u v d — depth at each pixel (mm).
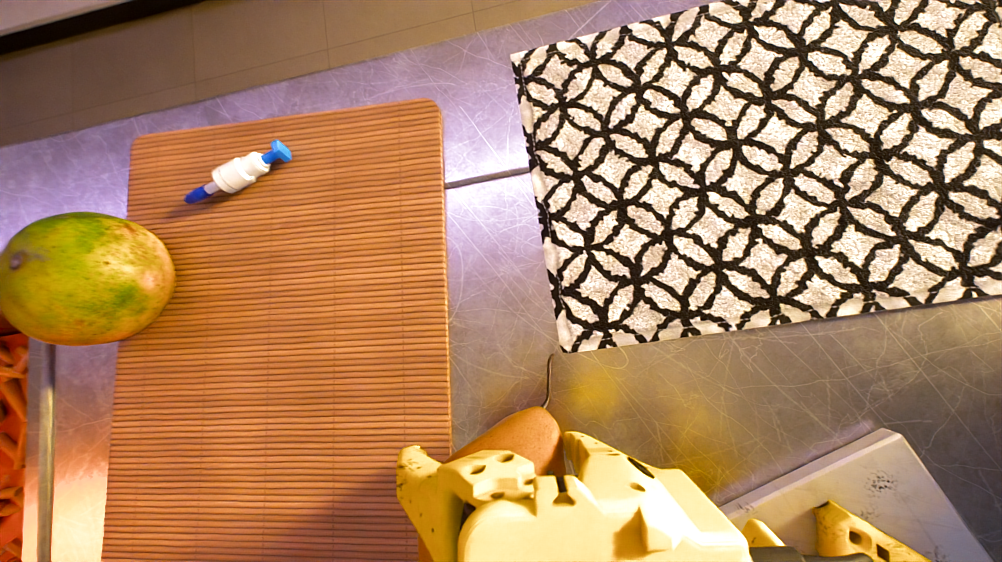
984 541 193
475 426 235
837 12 226
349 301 252
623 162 235
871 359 208
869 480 192
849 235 212
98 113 1455
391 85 269
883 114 217
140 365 270
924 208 209
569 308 230
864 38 223
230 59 1394
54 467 275
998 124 208
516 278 241
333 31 1343
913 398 203
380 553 231
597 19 252
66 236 220
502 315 240
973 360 201
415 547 229
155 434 262
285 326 257
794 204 218
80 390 279
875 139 216
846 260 211
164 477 258
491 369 238
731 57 232
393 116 262
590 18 253
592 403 227
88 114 1461
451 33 1274
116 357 278
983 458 196
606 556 88
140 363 270
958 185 207
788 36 229
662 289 224
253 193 271
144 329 272
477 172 253
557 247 235
